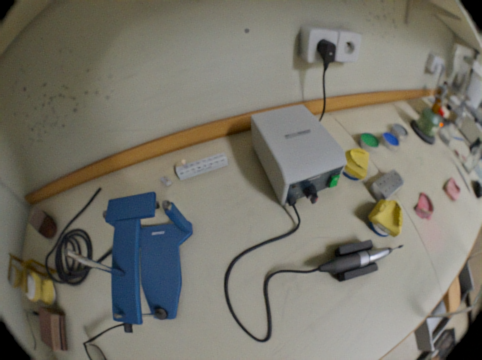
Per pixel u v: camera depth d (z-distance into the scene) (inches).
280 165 11.56
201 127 17.42
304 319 8.69
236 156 17.35
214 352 7.78
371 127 18.36
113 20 8.07
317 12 11.24
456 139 15.85
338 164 11.74
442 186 12.09
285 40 13.15
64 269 10.93
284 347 7.65
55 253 11.57
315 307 9.06
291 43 13.46
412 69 17.73
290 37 12.98
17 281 6.56
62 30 6.39
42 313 5.75
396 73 18.04
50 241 12.69
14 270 6.91
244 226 13.20
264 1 10.13
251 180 15.58
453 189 10.48
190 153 18.20
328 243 11.61
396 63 16.63
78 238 13.09
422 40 13.24
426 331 5.00
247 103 17.43
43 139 11.77
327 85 17.89
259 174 15.87
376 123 18.76
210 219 13.78
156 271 10.96
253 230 12.94
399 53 15.30
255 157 17.06
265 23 11.67
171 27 10.21
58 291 9.35
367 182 14.12
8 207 11.65
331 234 11.98
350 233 11.75
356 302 8.61
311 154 11.83
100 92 11.80
